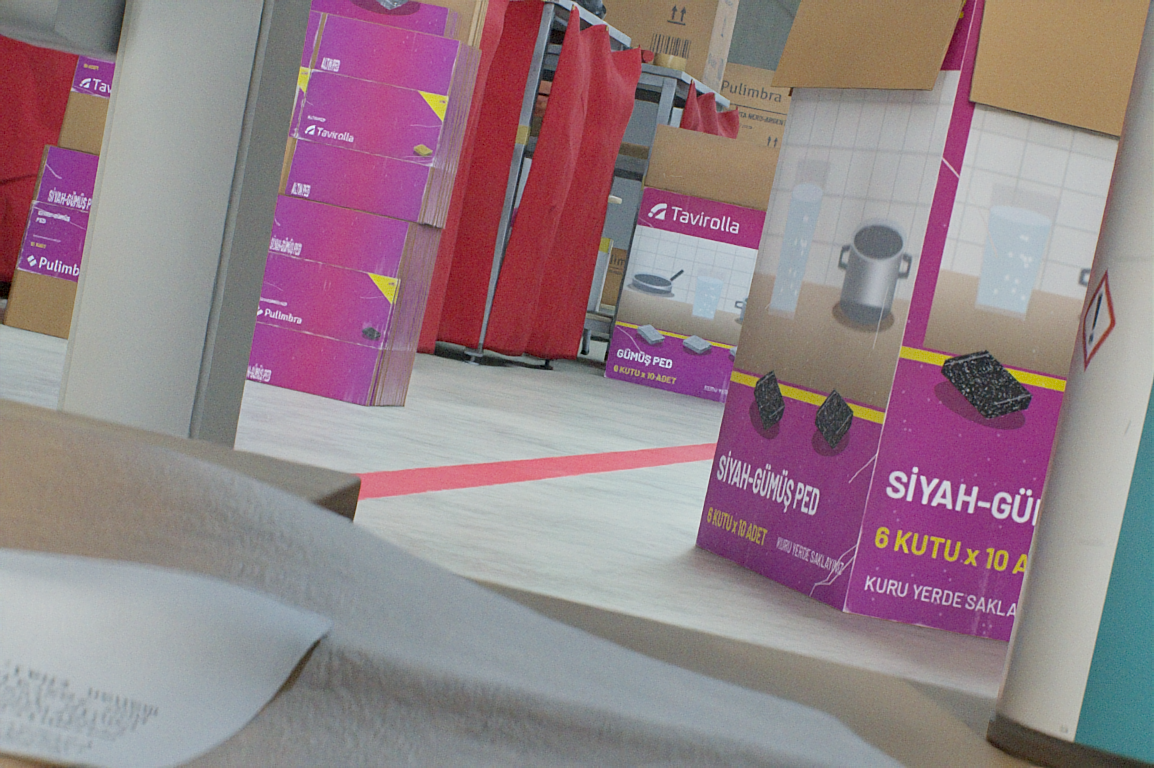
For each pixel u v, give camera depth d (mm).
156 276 1012
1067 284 3369
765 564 3565
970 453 3355
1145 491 534
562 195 8208
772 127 14112
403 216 5258
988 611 3379
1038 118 3341
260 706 384
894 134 3448
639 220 9171
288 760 365
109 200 1015
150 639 392
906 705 590
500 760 390
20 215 6179
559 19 8096
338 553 467
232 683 388
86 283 1016
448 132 5323
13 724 352
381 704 397
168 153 1011
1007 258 3346
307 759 368
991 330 3349
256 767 358
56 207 5328
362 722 390
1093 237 3373
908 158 3397
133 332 1013
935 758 524
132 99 1013
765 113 14121
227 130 1008
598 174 8621
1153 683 531
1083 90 3328
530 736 400
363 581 459
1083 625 539
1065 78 3322
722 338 9125
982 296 3342
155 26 1012
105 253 1015
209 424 1020
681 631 635
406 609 453
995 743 562
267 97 1018
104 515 450
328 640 409
